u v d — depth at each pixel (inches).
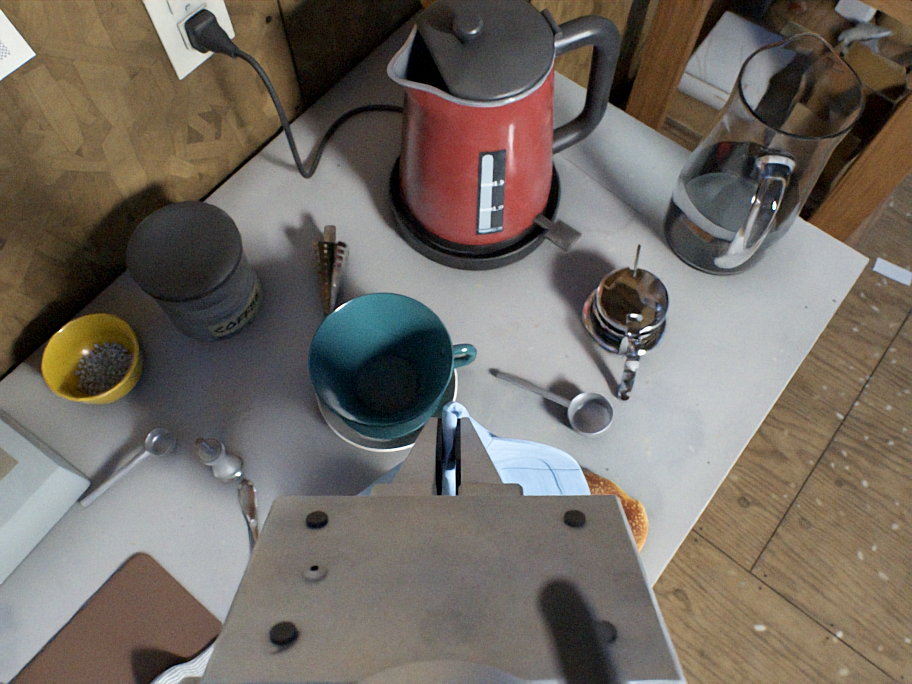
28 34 20.96
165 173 28.70
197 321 26.93
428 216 28.21
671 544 25.60
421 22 23.59
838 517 61.30
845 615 58.24
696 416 27.47
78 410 27.32
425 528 7.96
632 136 32.61
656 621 6.66
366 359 27.29
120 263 29.68
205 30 24.80
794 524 61.04
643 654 6.29
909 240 72.10
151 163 27.78
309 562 7.44
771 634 57.63
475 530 7.93
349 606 6.85
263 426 27.15
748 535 60.65
